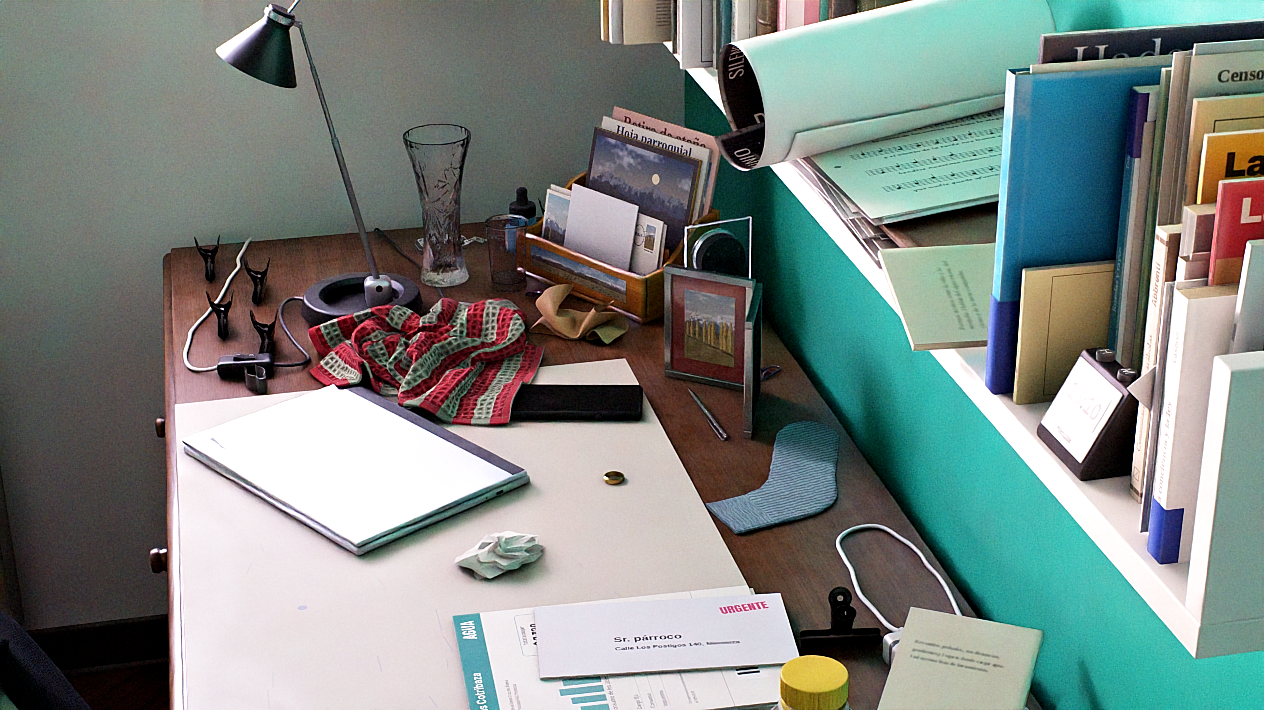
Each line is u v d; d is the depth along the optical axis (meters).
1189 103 1.133
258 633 1.891
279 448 2.203
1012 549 1.879
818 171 1.547
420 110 2.930
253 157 2.904
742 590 1.943
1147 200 1.182
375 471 2.151
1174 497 1.046
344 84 2.890
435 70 2.911
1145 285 1.193
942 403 2.028
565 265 2.631
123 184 2.878
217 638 1.883
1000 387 1.250
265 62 2.406
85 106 2.822
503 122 2.965
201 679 1.821
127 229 2.906
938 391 2.036
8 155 2.826
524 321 2.543
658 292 2.555
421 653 1.857
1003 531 1.897
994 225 1.433
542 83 2.954
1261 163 1.044
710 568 1.993
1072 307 1.219
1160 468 1.049
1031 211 1.205
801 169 1.616
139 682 3.136
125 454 3.044
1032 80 1.171
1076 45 1.184
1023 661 1.738
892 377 2.176
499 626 1.887
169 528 2.106
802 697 1.423
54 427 3.002
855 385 2.310
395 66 2.896
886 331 2.181
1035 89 1.174
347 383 2.343
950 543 2.045
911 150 1.552
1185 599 1.029
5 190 2.845
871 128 1.542
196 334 2.537
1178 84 1.135
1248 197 1.002
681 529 2.065
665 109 3.012
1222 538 0.986
